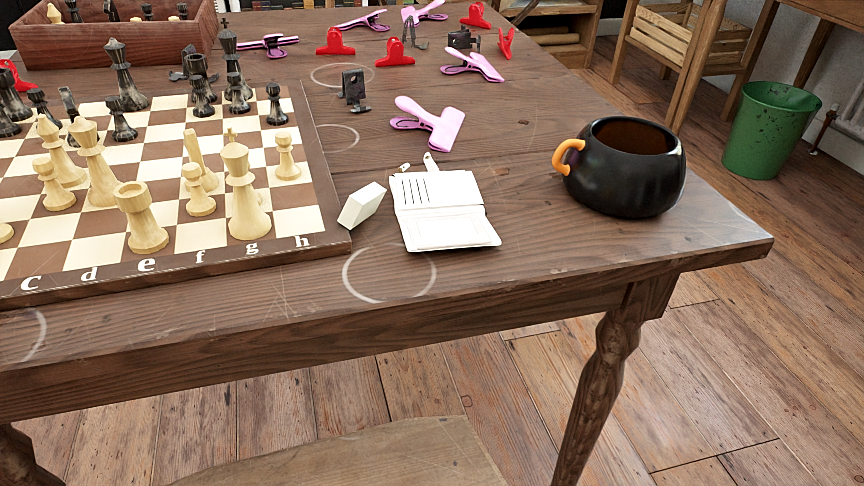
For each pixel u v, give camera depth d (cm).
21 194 49.4
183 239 45.1
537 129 66.0
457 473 61.9
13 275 41.1
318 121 65.8
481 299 44.5
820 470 112.0
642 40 245.8
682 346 137.4
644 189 49.0
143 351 38.4
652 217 52.2
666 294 58.6
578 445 77.2
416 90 74.0
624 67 289.7
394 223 50.1
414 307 43.0
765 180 202.7
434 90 74.2
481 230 47.5
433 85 75.5
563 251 47.7
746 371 131.8
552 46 282.1
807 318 146.6
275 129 60.9
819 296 153.6
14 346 37.6
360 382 125.7
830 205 190.8
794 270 162.3
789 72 234.2
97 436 112.9
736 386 128.2
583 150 51.2
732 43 223.8
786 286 156.5
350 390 123.9
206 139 58.6
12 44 254.5
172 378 48.1
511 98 72.9
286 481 60.5
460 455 63.6
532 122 67.5
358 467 62.1
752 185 199.6
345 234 46.3
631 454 113.6
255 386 123.9
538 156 60.8
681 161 49.9
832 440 117.6
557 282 45.7
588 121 68.2
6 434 48.9
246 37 88.6
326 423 117.1
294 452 63.2
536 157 60.6
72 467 107.5
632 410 122.1
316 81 75.3
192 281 43.2
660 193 49.4
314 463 62.3
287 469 61.6
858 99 201.1
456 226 48.2
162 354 39.1
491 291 44.2
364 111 68.4
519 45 89.7
